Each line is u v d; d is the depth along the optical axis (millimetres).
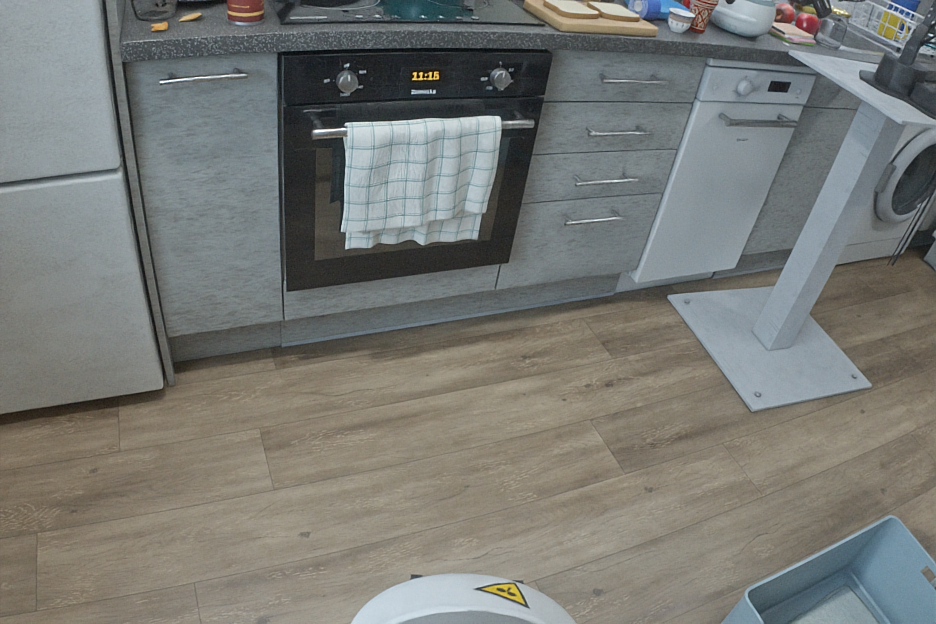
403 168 1414
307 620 1257
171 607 1229
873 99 1430
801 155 2037
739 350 2068
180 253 1468
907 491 1686
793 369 2027
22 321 1337
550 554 1446
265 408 1669
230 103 1292
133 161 1269
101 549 1297
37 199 1186
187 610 1231
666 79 1647
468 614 144
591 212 1858
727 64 1668
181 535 1358
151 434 1552
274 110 1338
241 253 1531
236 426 1612
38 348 1395
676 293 2289
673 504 1588
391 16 1336
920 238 2865
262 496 1468
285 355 1824
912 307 2449
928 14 1407
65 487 1396
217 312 1612
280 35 1203
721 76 1681
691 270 2180
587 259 1977
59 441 1489
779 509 1603
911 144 2222
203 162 1351
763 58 1661
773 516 1584
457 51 1362
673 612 1357
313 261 1568
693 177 1897
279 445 1586
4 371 1396
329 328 1870
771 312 2056
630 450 1711
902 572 1322
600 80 1580
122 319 1437
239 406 1662
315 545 1392
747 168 1959
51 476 1411
